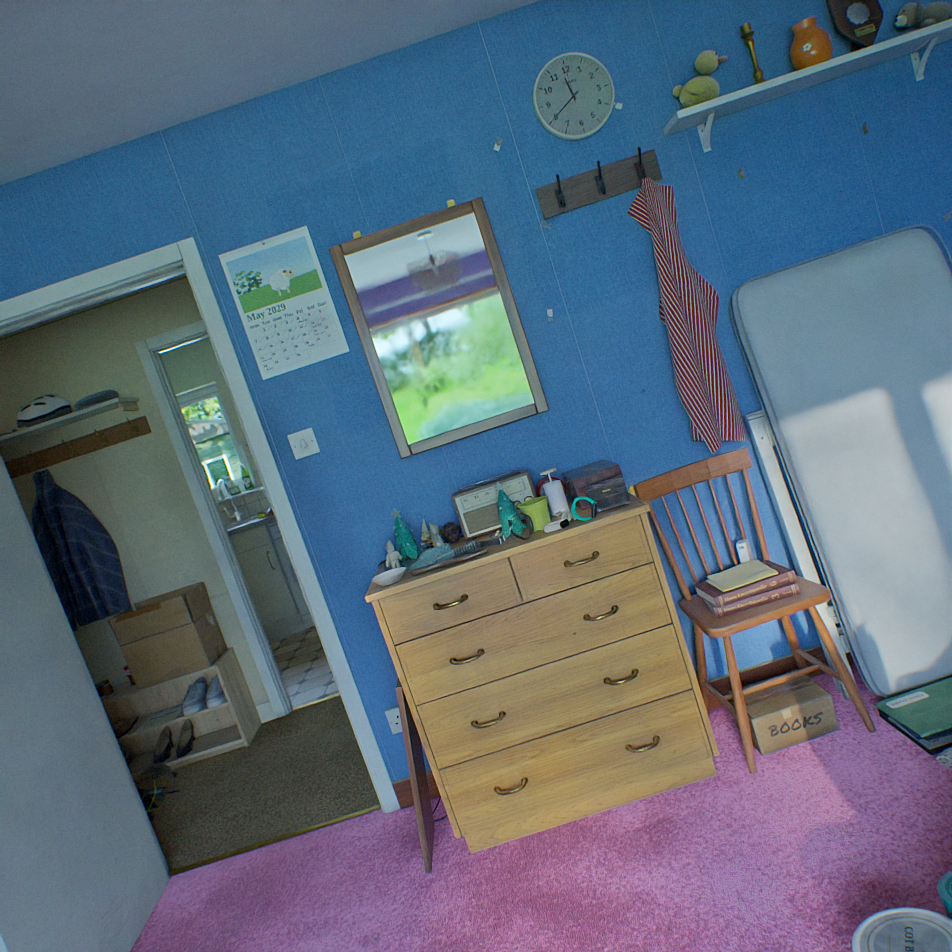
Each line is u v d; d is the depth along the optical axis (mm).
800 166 2601
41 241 2589
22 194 2570
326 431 2680
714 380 2547
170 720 3952
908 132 2593
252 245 2598
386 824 2764
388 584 2310
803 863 1926
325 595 2749
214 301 2607
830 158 2599
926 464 2494
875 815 2007
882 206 2621
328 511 2713
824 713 2413
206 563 4146
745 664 2804
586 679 2327
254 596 5924
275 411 2669
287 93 2546
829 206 2618
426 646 2307
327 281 2620
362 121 2561
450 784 2360
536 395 2656
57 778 2412
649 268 2632
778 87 2437
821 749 2363
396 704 2801
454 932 2091
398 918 2230
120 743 4224
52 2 1757
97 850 2491
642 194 2577
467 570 2283
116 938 2439
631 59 2551
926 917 1506
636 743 2354
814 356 2533
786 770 2318
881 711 2421
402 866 2476
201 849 3030
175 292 3976
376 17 2291
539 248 2618
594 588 2294
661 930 1862
